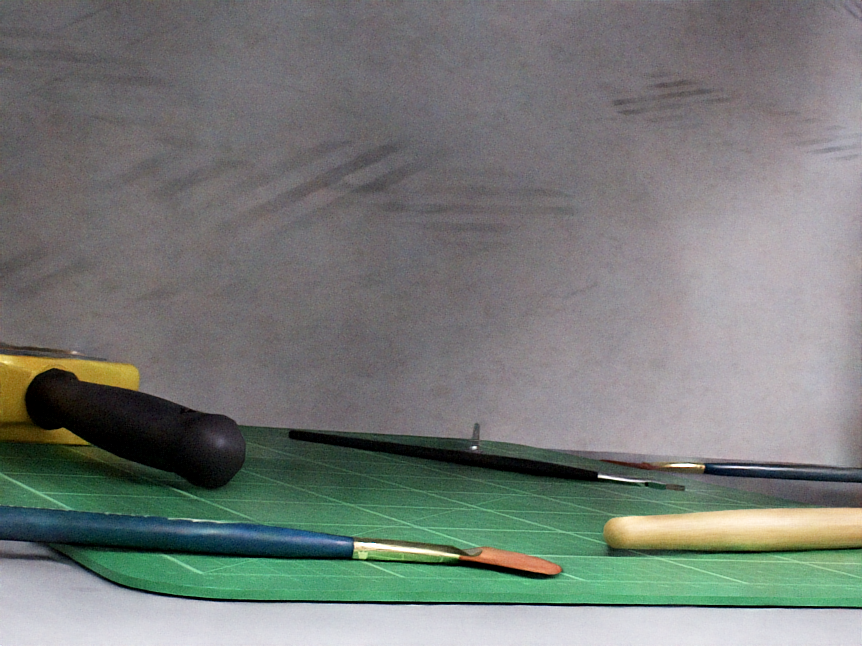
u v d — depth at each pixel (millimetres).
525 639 362
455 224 997
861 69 1125
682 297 1070
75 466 602
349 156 965
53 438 674
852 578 491
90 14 896
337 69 960
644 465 862
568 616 397
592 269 1040
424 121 985
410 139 982
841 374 1129
